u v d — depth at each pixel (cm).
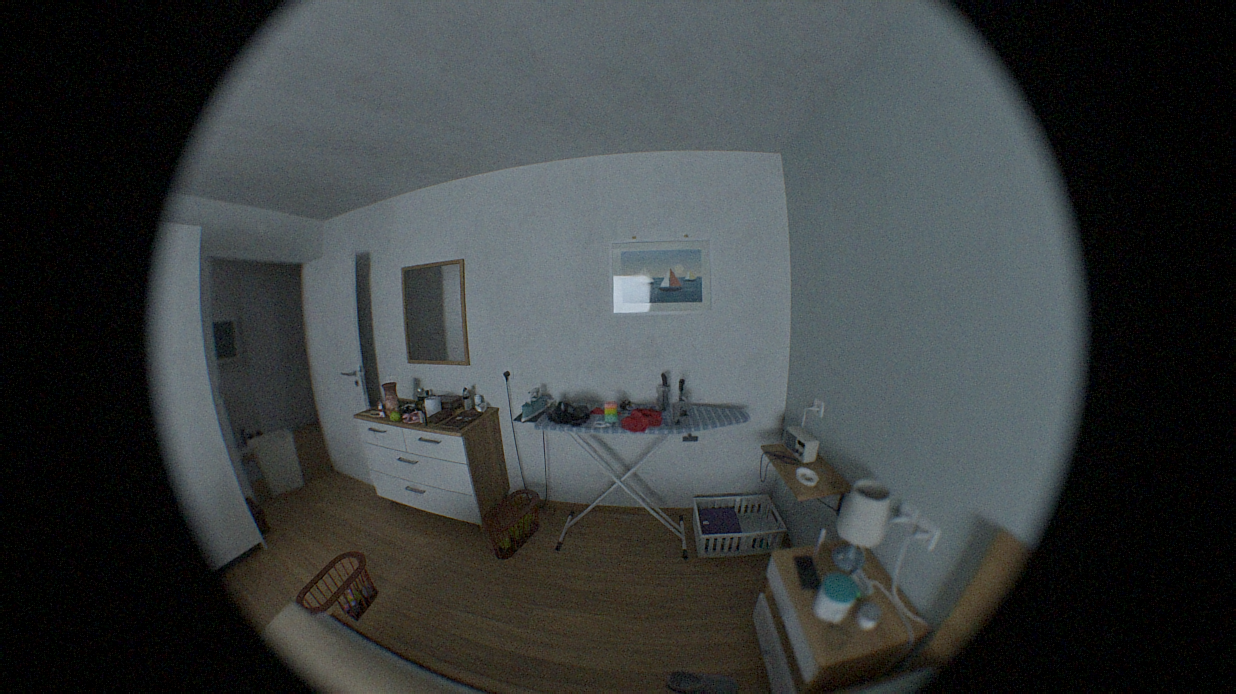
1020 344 33.0
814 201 122.5
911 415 67.4
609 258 167.8
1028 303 30.7
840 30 55.9
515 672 73.7
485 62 78.8
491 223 176.4
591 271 172.1
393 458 156.9
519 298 179.2
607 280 171.5
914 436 65.0
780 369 164.5
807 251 135.7
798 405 148.8
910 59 45.6
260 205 128.6
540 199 171.0
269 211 141.3
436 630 86.2
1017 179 28.5
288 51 41.9
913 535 52.5
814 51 68.5
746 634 88.1
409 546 136.0
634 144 151.2
